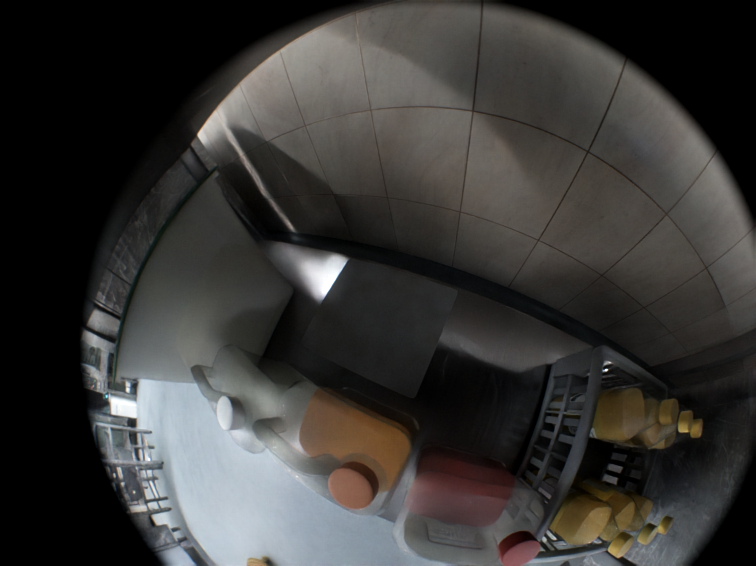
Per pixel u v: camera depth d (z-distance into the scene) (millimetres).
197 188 83
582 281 442
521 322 439
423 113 202
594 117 84
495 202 363
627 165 119
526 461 327
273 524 414
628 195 167
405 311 447
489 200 365
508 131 193
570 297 527
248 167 341
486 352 421
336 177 408
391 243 660
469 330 435
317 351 423
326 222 636
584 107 78
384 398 396
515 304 672
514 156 238
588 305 509
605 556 132
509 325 437
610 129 84
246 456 504
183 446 454
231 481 453
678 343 327
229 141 186
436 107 185
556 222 332
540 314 660
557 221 328
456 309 450
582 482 251
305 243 788
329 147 303
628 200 176
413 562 403
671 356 397
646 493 230
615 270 338
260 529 389
